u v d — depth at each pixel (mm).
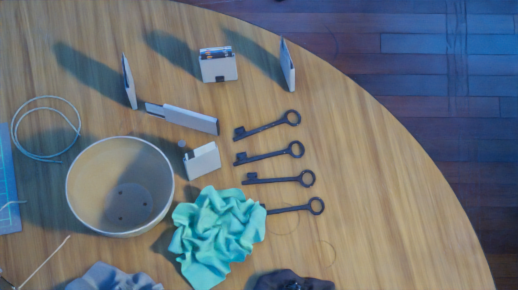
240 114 2186
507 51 3050
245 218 2094
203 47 2239
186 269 2074
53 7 2280
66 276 2081
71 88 2216
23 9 2281
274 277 2037
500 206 2891
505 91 3007
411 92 3012
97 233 2109
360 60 3050
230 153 2158
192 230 2104
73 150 2169
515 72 3027
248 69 2219
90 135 2179
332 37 3077
